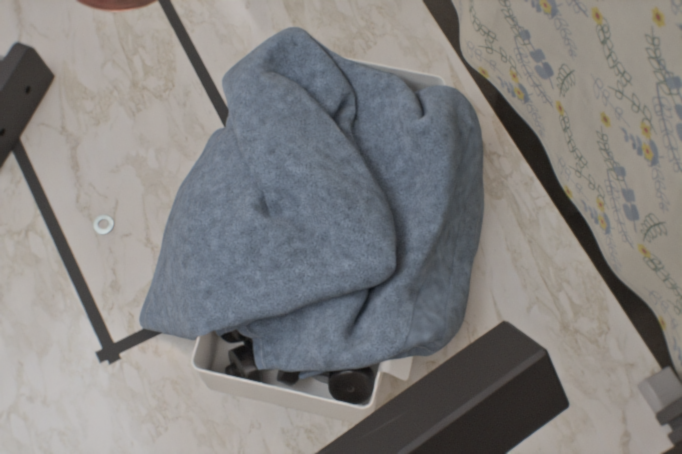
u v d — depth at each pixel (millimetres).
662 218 800
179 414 902
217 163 872
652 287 898
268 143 843
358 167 855
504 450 329
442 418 317
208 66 1024
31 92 989
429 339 826
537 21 856
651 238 836
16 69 951
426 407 324
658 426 891
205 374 842
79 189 979
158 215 969
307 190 831
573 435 890
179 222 869
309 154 840
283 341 865
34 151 994
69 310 937
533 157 1717
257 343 881
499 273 943
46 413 904
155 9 1049
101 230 962
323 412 881
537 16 851
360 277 829
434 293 864
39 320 934
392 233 838
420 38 1031
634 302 1699
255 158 841
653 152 773
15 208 974
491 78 1006
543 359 323
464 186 907
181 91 1015
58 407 906
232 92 884
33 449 893
